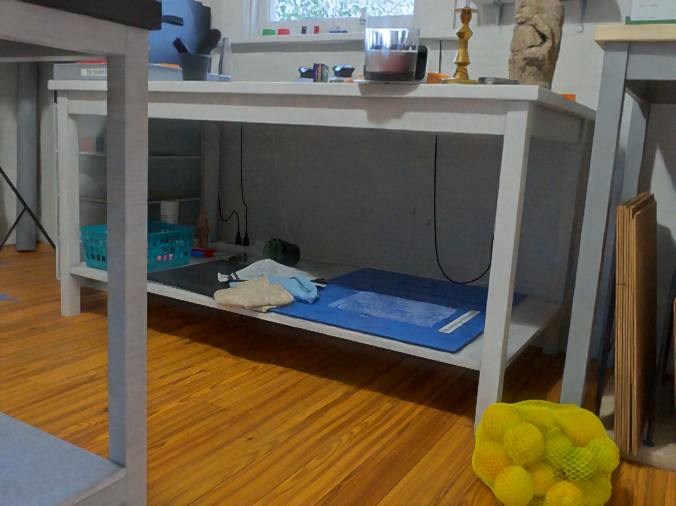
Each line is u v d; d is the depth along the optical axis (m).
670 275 1.854
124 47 0.681
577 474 1.104
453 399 1.605
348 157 2.345
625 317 1.269
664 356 1.310
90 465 0.769
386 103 1.423
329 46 2.328
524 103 1.266
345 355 1.882
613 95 1.237
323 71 1.730
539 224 2.026
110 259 0.737
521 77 1.547
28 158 3.034
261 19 2.520
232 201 2.647
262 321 2.171
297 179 2.471
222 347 1.889
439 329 1.584
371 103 1.442
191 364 1.738
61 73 1.944
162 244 2.071
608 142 1.252
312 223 2.461
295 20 2.453
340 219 2.395
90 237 2.092
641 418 1.375
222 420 1.415
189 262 2.238
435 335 1.533
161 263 2.087
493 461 1.183
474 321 1.673
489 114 1.310
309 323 1.602
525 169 1.309
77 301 2.098
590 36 1.882
